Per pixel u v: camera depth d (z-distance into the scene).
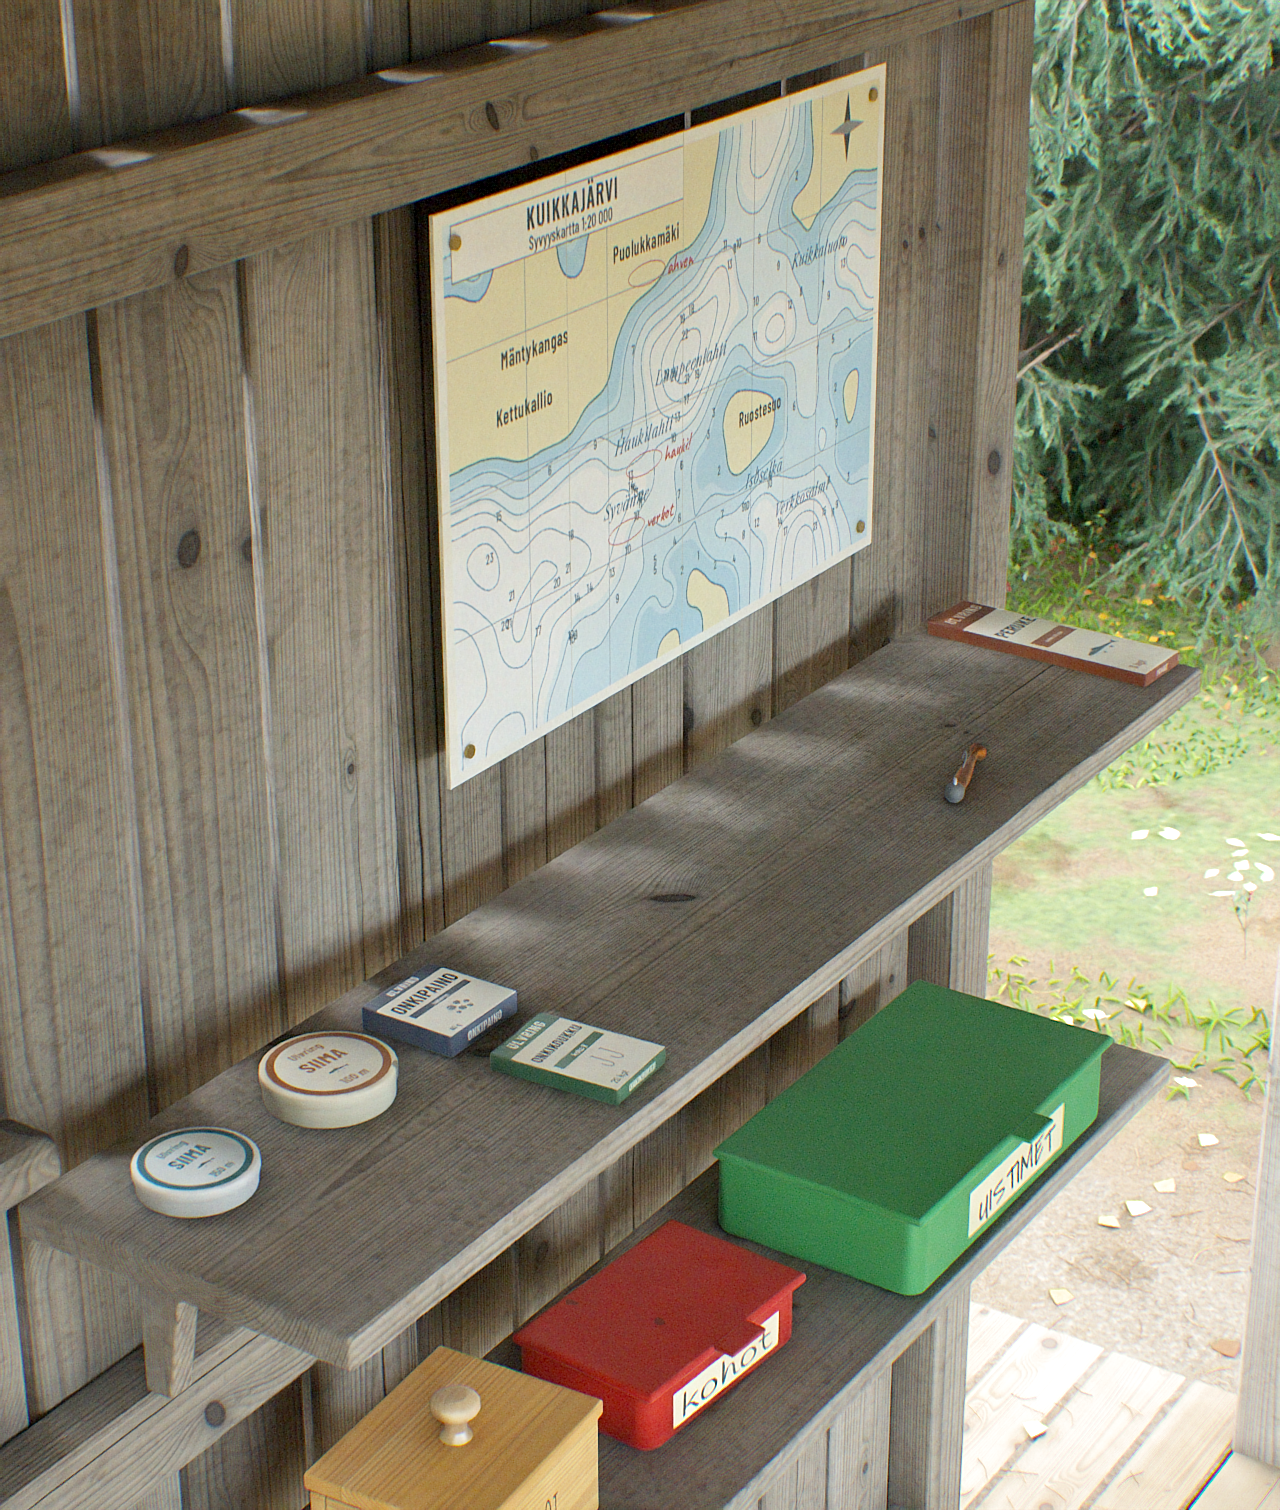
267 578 1.825
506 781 2.107
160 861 1.798
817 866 2.078
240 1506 2.024
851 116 2.204
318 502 1.849
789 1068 2.583
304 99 1.728
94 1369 1.855
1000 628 2.454
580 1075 1.793
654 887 2.049
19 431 1.614
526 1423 1.943
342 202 1.733
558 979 1.929
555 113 1.892
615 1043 1.828
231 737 1.829
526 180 1.958
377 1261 1.634
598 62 1.920
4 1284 1.764
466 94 1.810
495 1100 1.790
